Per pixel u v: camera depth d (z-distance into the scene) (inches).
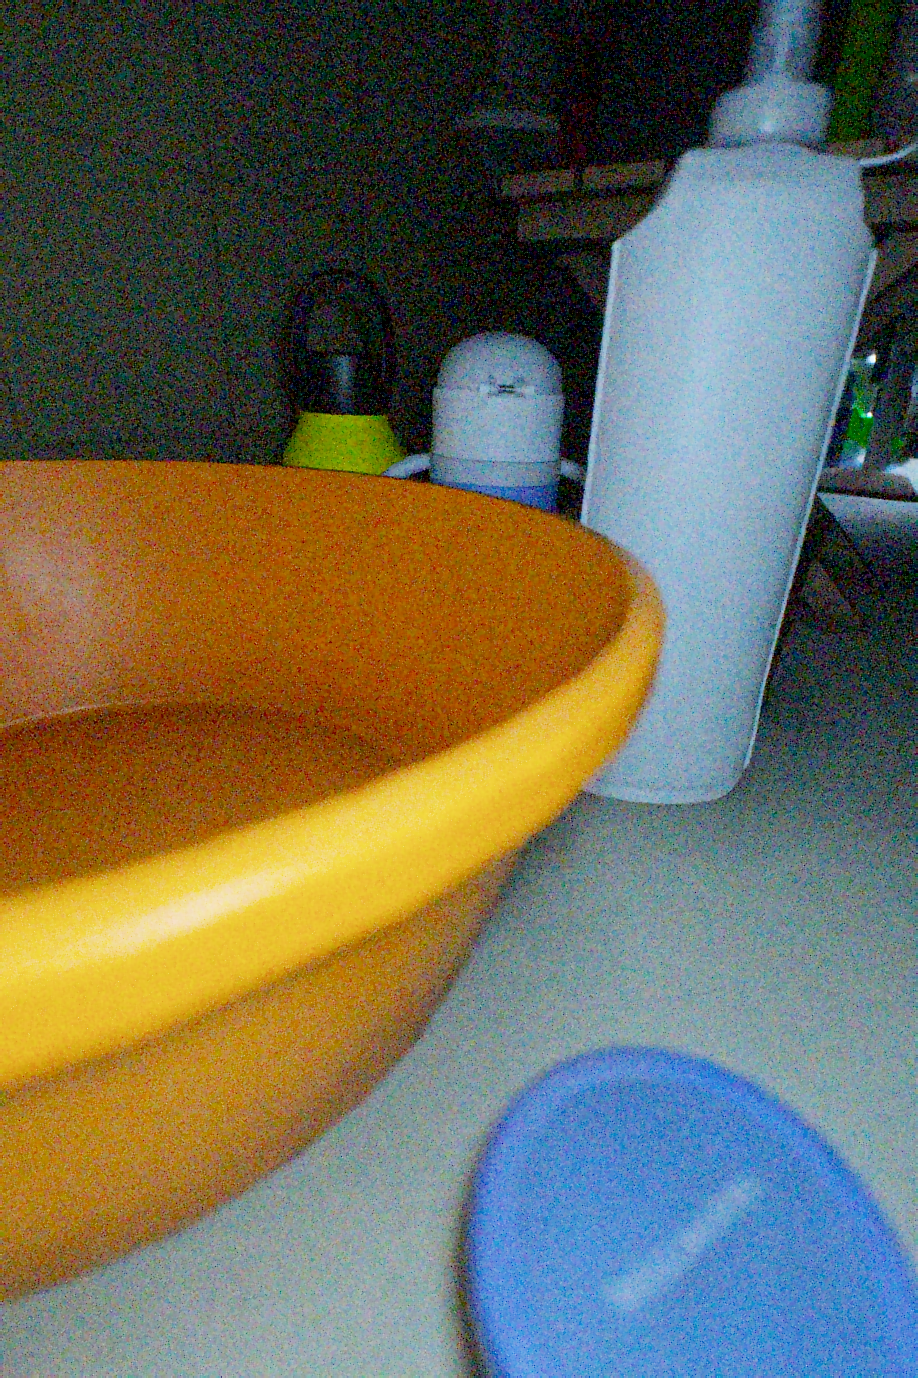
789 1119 4.53
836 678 15.86
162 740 11.68
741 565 8.99
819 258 7.58
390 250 30.20
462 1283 5.00
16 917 2.20
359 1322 4.77
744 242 7.48
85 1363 4.51
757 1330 3.53
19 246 18.22
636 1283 3.69
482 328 37.94
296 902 2.53
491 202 35.65
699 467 8.46
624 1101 4.62
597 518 9.41
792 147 7.33
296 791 10.46
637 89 15.98
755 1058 6.78
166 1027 3.09
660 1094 4.67
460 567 10.71
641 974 7.68
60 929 2.18
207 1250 5.11
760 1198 4.10
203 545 12.56
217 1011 3.26
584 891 8.88
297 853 2.58
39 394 19.56
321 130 25.47
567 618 8.08
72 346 19.99
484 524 10.32
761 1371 3.38
